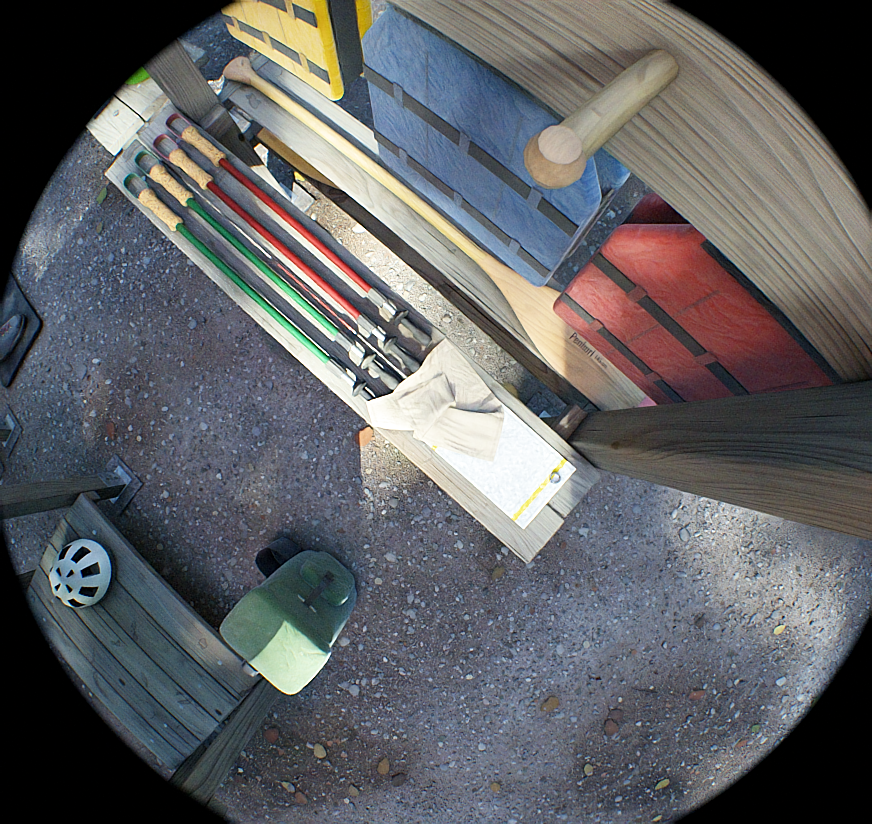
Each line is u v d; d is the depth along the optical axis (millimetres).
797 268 241
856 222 179
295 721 1374
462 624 1390
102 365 1421
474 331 1422
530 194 493
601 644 1385
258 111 939
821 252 216
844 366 268
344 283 861
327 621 1079
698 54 175
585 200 441
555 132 164
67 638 1144
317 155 934
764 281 272
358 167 933
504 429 846
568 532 1399
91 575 1069
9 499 893
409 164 634
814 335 272
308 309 830
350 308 829
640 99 182
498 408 845
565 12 207
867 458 213
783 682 1372
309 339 834
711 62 174
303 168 1089
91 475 1277
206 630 1148
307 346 828
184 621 1149
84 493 1177
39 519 1400
